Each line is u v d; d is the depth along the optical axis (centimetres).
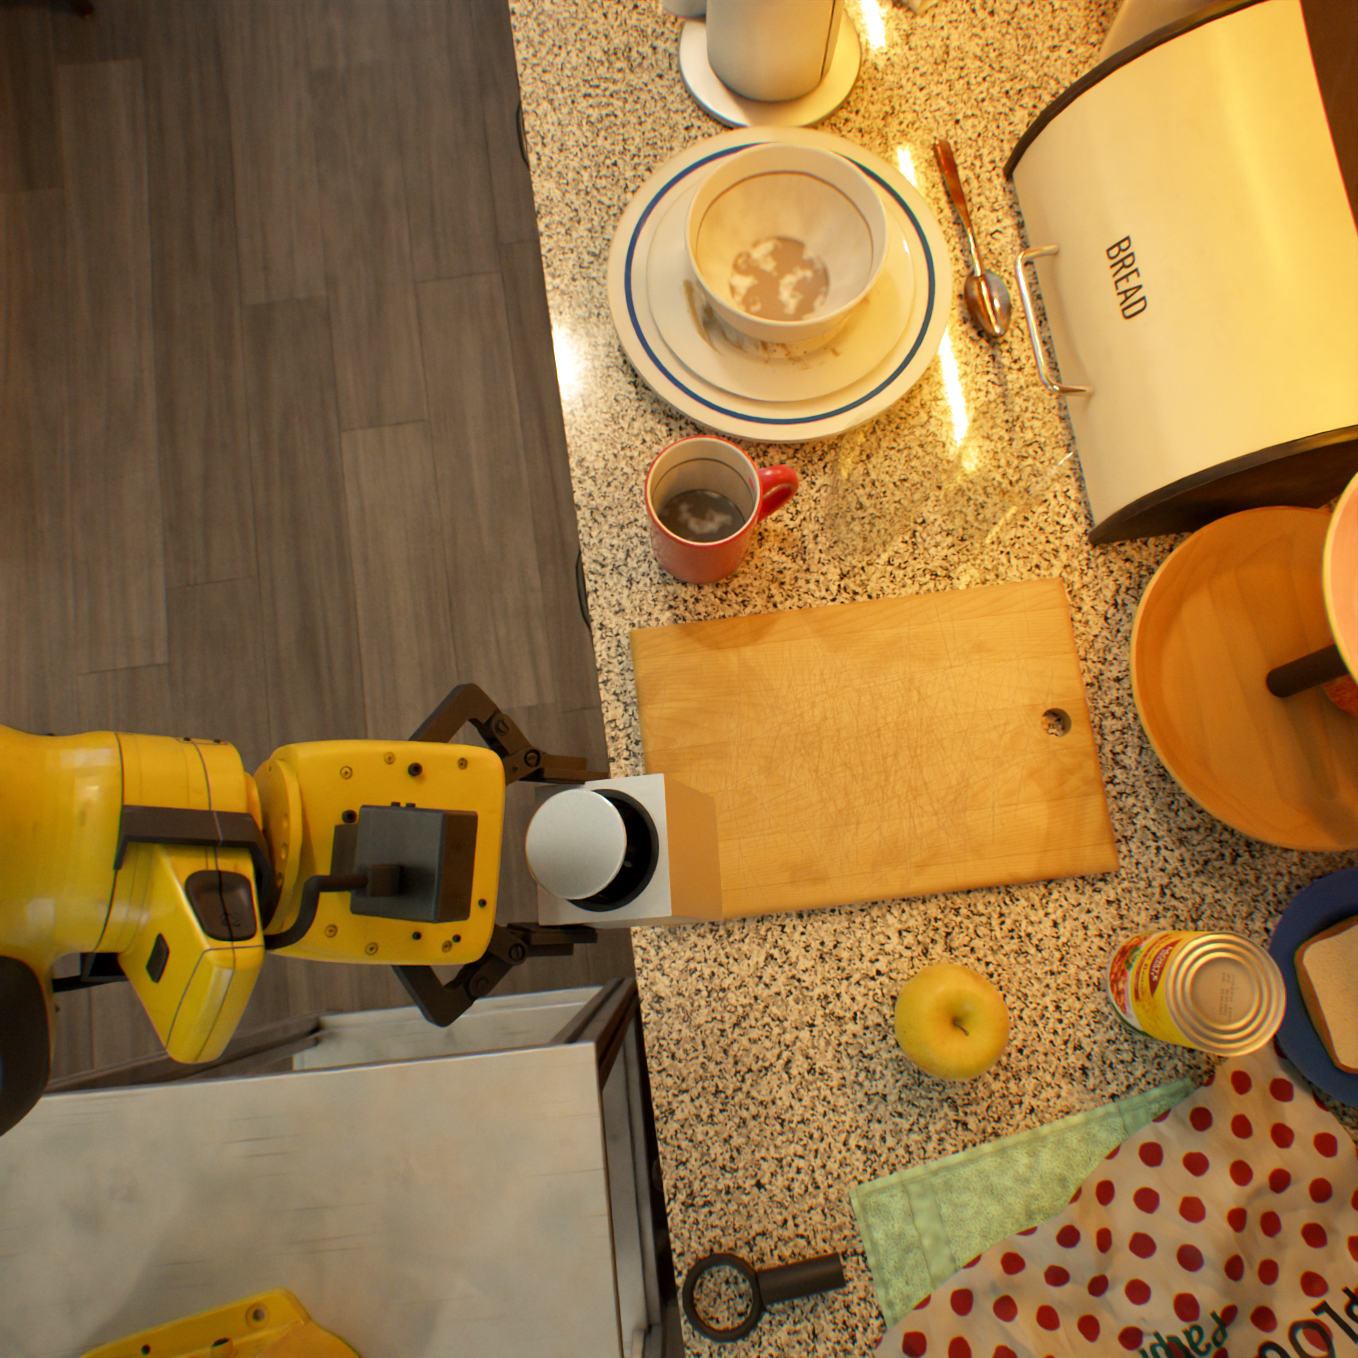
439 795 50.5
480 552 181.1
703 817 62.0
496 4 201.8
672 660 82.0
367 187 194.4
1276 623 81.3
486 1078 80.5
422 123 196.9
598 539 85.5
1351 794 78.3
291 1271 78.0
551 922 55.5
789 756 80.5
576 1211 78.7
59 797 40.8
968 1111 77.2
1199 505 78.7
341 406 186.2
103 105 198.0
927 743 80.6
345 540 181.6
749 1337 74.4
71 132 197.0
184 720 175.8
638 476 86.5
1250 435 72.7
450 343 188.4
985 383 87.9
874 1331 74.4
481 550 181.1
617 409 87.6
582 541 85.5
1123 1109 76.7
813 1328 74.4
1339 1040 75.8
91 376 187.5
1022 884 80.2
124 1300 77.7
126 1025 166.6
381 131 196.6
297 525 182.1
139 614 179.2
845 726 80.9
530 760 55.1
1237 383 73.4
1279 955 77.4
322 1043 151.6
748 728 80.9
